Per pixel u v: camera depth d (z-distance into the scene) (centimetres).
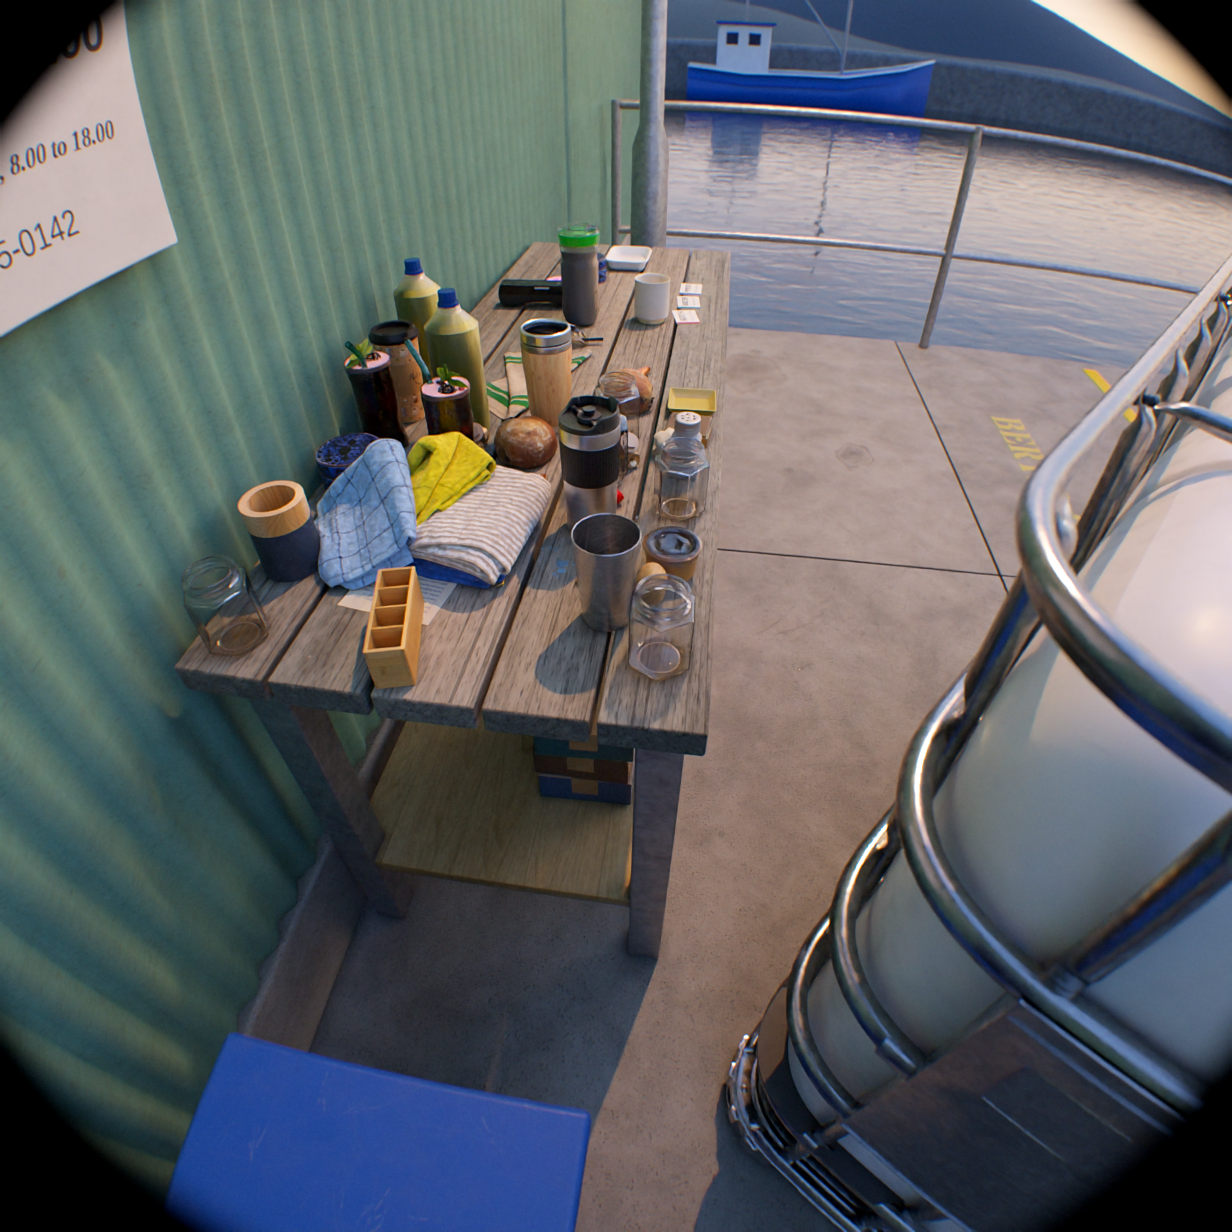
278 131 83.4
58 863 61.5
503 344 144.2
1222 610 33.1
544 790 123.1
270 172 82.6
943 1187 54.0
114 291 61.9
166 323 70.6
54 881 60.5
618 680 73.8
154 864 76.2
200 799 83.4
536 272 183.3
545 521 97.0
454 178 145.8
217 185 74.4
